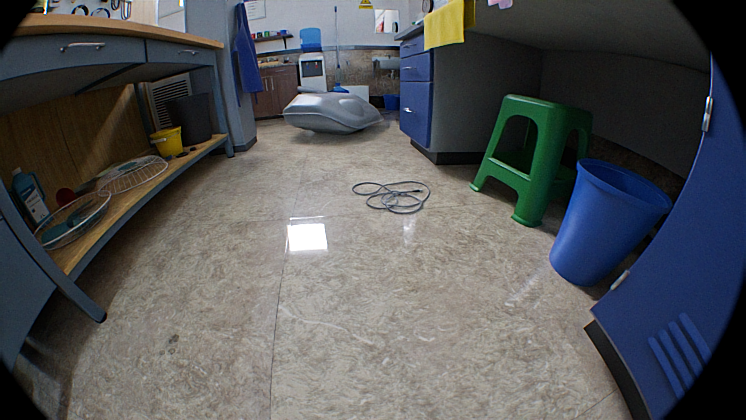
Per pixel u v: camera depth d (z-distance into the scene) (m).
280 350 0.382
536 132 0.854
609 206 0.328
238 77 1.330
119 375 0.245
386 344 0.395
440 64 0.863
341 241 0.684
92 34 0.258
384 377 0.331
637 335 0.164
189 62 0.825
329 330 0.428
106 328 0.343
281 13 2.340
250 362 0.351
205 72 1.192
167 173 0.781
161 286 0.504
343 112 1.615
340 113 1.592
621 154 0.621
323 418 0.258
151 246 0.654
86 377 0.198
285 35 2.406
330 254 0.636
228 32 1.050
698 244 0.097
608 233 0.343
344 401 0.290
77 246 0.363
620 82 0.469
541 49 0.790
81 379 0.186
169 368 0.303
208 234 0.721
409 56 1.078
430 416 0.251
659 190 0.302
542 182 0.630
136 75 0.726
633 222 0.289
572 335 0.331
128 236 0.699
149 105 1.284
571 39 0.487
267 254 0.637
